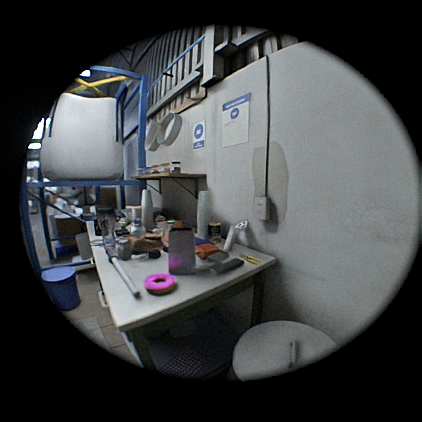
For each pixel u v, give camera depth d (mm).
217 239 1013
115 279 593
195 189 1291
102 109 1730
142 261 755
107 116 1778
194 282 603
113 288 536
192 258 651
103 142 1739
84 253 2009
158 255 798
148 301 486
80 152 1605
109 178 1906
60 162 1510
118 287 545
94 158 1699
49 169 1504
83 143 1611
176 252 644
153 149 1623
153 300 492
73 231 2505
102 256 781
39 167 2003
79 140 1584
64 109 1478
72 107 1524
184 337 982
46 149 1469
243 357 463
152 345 897
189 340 960
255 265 739
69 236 2384
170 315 551
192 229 664
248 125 886
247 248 937
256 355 468
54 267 1440
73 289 1309
